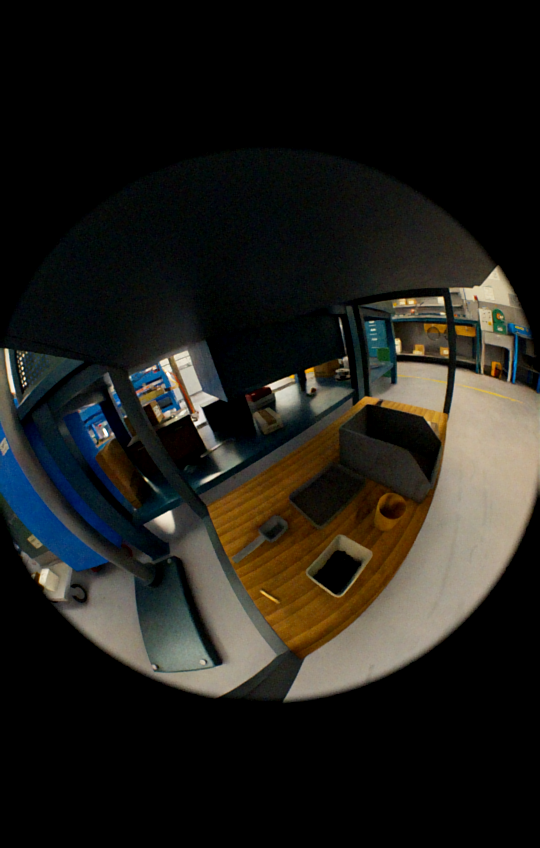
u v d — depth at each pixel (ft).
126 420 2.286
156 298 0.274
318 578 0.690
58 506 0.494
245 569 0.910
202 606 1.004
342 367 5.613
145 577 1.050
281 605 0.606
